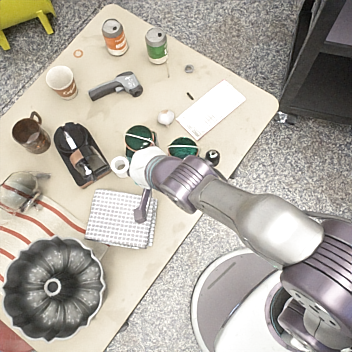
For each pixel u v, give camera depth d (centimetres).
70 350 97.6
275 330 71.3
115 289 101.6
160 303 170.4
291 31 209.9
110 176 111.2
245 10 215.3
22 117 118.1
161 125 115.4
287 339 66.9
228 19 214.0
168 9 217.8
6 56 212.9
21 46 214.4
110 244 103.6
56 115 117.9
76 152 95.5
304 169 186.2
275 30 210.5
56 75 115.2
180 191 49.0
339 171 185.1
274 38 209.0
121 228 99.4
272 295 73.0
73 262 103.1
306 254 35.1
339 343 49.4
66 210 108.5
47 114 118.1
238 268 150.2
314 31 124.5
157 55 116.0
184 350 164.3
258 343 70.7
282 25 211.3
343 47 128.5
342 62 180.8
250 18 213.6
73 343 98.1
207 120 114.8
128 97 118.7
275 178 185.4
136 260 103.6
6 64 211.3
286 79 178.7
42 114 118.2
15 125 106.9
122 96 118.9
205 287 148.6
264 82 201.3
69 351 97.5
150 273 102.5
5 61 211.9
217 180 46.7
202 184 47.5
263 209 37.9
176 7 217.9
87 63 123.0
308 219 37.1
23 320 95.4
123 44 118.6
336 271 33.1
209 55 207.6
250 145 112.2
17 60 211.8
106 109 117.8
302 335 57.0
